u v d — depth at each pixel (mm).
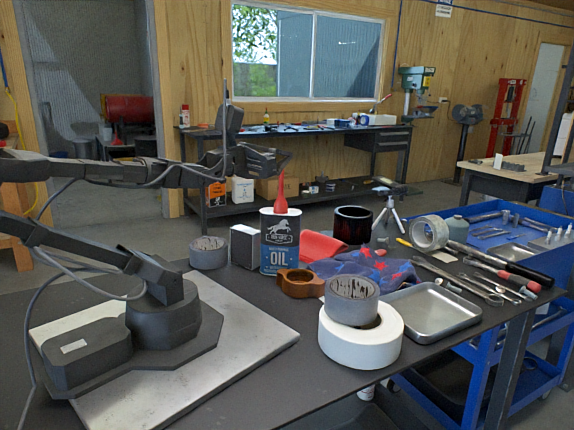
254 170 734
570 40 6631
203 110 3811
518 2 5690
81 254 558
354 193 4281
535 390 1609
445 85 5437
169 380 610
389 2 4552
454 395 1635
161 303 668
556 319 1607
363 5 4363
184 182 649
